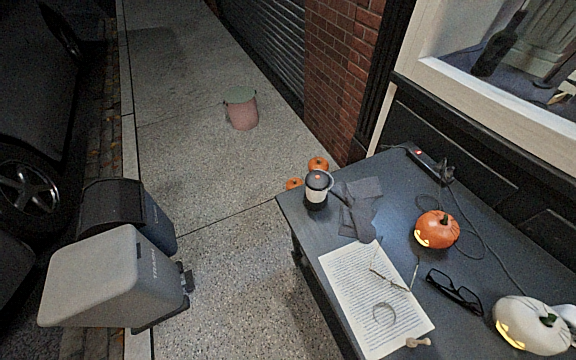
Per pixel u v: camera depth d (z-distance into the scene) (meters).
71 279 0.921
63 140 2.176
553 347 0.517
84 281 0.914
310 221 0.824
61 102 2.365
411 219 0.816
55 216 1.748
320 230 0.801
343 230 0.793
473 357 0.579
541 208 0.730
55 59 2.568
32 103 1.953
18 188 1.584
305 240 0.780
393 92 1.093
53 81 2.351
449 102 0.864
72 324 0.917
